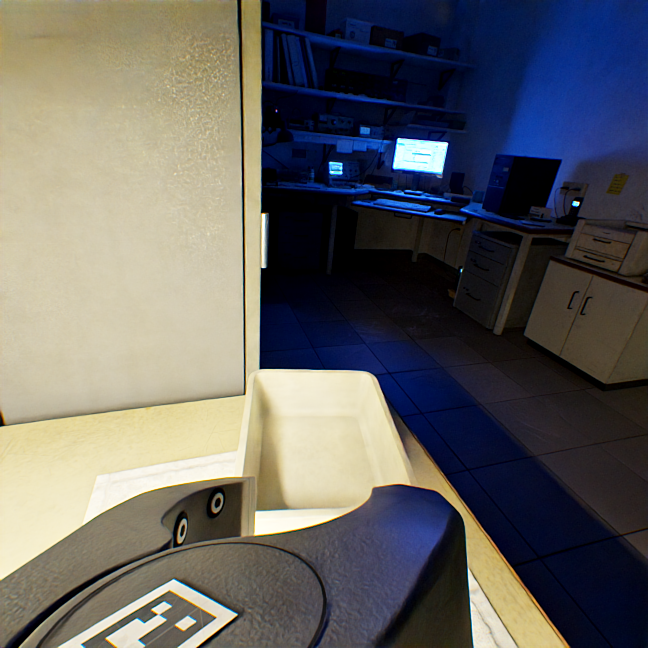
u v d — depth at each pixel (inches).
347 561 2.63
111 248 14.44
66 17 11.59
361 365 81.42
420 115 144.28
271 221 134.20
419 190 143.87
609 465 61.34
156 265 15.21
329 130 127.84
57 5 11.45
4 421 16.02
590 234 82.18
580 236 84.08
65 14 11.56
